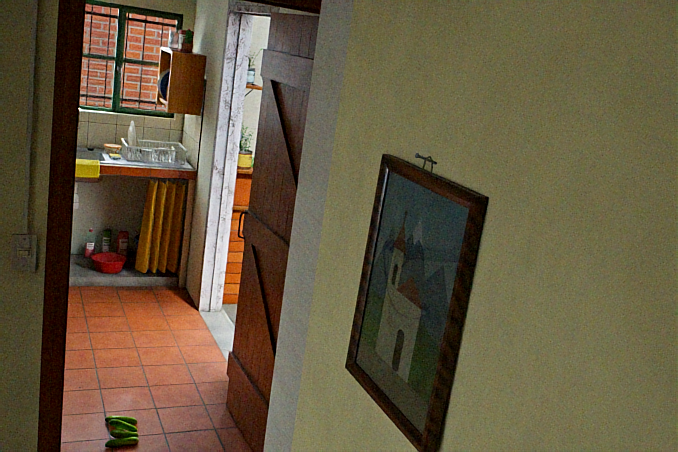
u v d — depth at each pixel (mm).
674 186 611
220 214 4960
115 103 5530
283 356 1458
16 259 2177
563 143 737
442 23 954
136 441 3402
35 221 2176
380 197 1067
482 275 856
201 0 5376
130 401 3782
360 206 1159
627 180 658
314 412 1304
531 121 784
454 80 923
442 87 949
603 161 686
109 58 5428
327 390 1254
